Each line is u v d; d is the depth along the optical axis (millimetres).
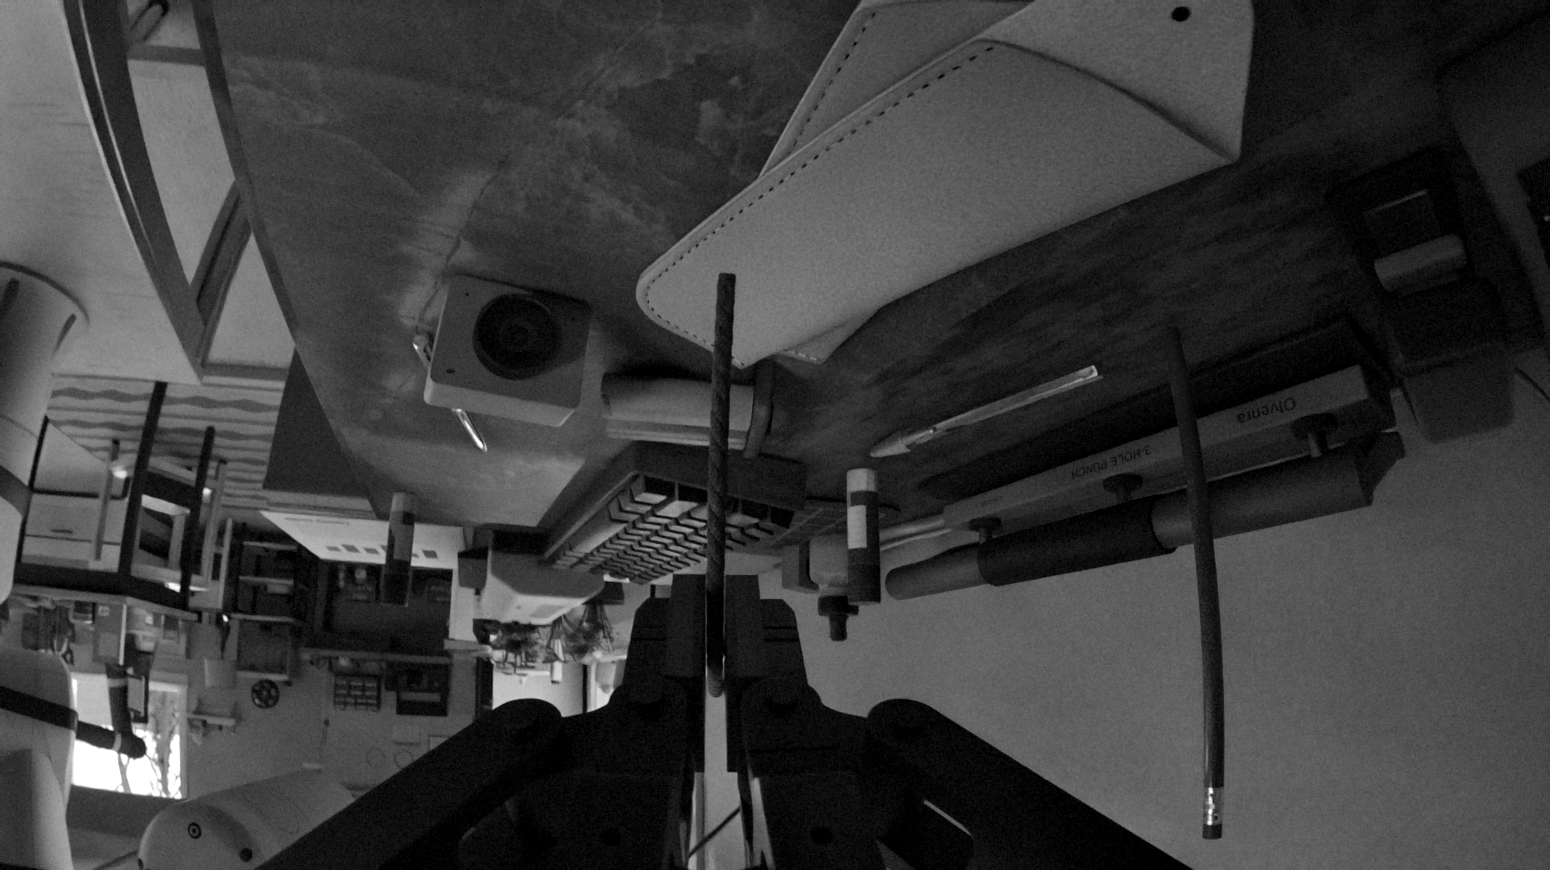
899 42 107
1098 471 323
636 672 109
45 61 121
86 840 2657
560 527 507
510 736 86
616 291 207
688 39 109
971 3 96
